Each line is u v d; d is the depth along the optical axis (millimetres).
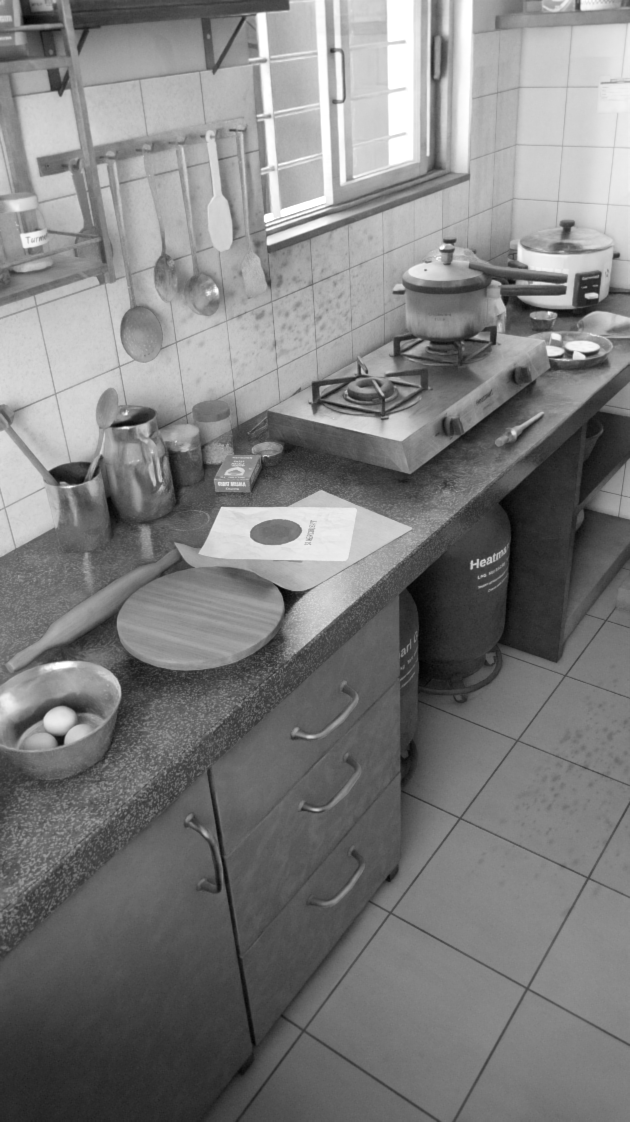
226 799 1256
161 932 1213
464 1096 1535
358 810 1629
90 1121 1197
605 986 1689
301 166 3142
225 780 1241
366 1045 1620
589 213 2635
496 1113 1509
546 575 2387
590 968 1721
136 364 1677
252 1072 1592
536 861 1940
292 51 2963
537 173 2670
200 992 1342
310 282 2039
